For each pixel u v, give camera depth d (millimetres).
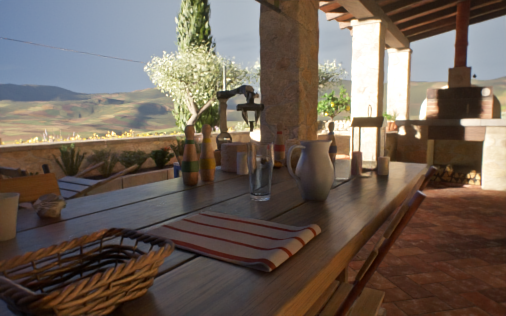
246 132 7162
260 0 2274
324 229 778
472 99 5156
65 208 977
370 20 4478
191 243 672
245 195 1128
